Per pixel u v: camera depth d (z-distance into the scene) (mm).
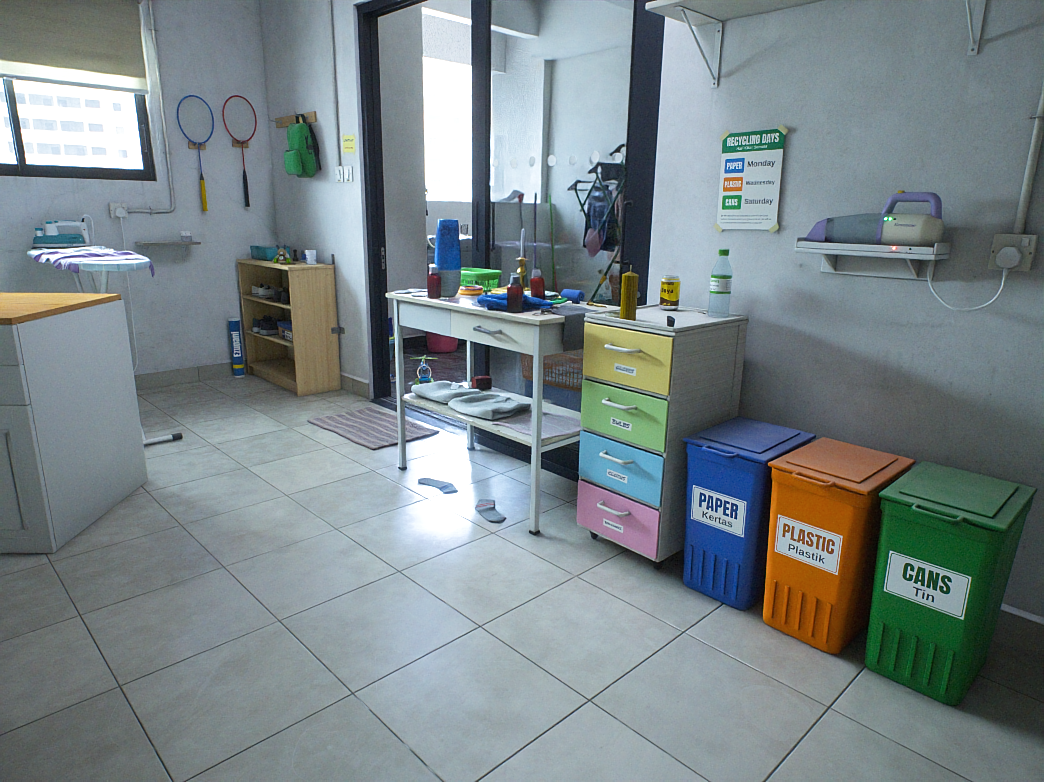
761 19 2044
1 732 1490
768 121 2081
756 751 1470
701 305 2358
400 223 5297
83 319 2399
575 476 2956
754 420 2170
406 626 1889
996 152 1685
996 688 1678
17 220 3655
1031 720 1573
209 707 1573
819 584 1773
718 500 1956
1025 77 1620
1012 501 1585
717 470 1939
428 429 3531
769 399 2235
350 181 3840
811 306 2083
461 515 2575
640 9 2371
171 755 1435
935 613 1589
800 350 2131
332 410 3869
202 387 4310
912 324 1888
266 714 1555
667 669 1728
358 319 4050
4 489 2182
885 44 1820
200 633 1844
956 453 1863
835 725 1548
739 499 1907
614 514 2176
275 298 4189
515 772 1405
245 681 1661
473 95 3128
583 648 1806
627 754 1456
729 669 1732
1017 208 1674
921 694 1653
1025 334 1706
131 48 3822
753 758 1451
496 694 1630
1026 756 1468
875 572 1684
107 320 2546
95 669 1695
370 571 2170
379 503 2668
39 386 2171
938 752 1475
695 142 2270
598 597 2045
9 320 2046
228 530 2428
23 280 3726
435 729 1518
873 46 1841
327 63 3818
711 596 2045
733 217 2212
